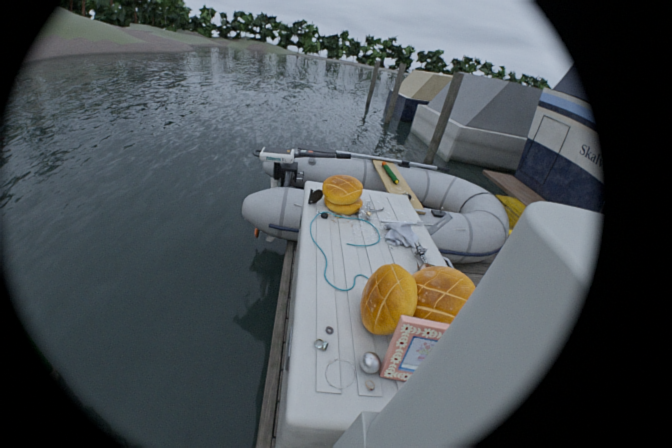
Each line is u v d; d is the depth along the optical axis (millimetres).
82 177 2903
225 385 1322
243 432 1137
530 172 3494
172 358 1397
